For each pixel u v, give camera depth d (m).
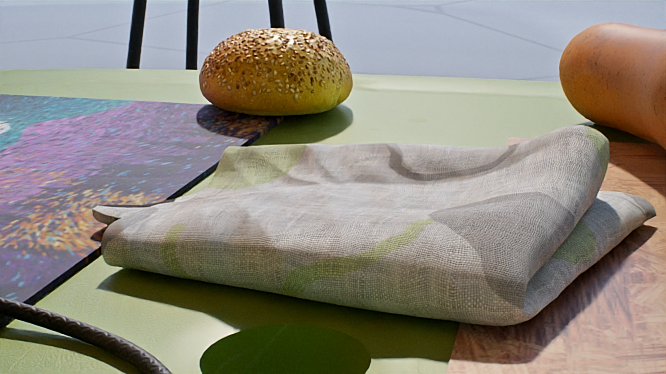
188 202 0.362
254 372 0.309
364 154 0.383
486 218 0.307
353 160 0.382
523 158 0.352
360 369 0.298
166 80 0.610
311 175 0.381
